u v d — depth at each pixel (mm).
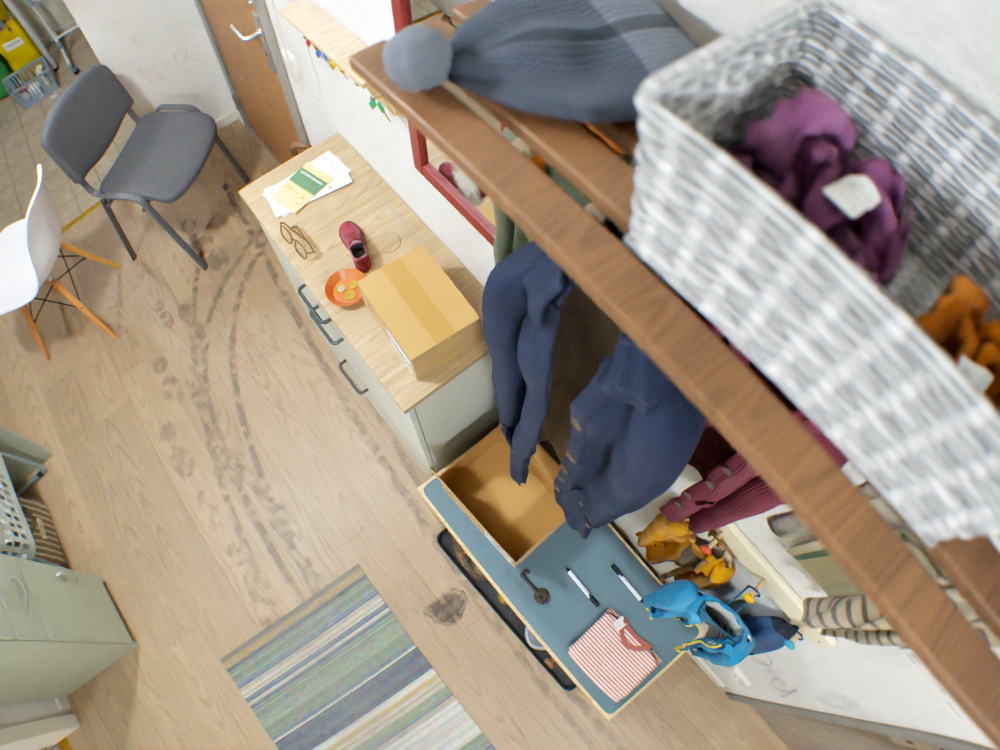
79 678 1734
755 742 1788
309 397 2286
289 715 1815
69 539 2023
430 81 441
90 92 2009
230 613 1952
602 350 788
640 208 361
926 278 396
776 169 373
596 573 1605
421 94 462
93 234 2609
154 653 1874
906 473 298
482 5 516
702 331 379
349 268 1414
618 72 432
